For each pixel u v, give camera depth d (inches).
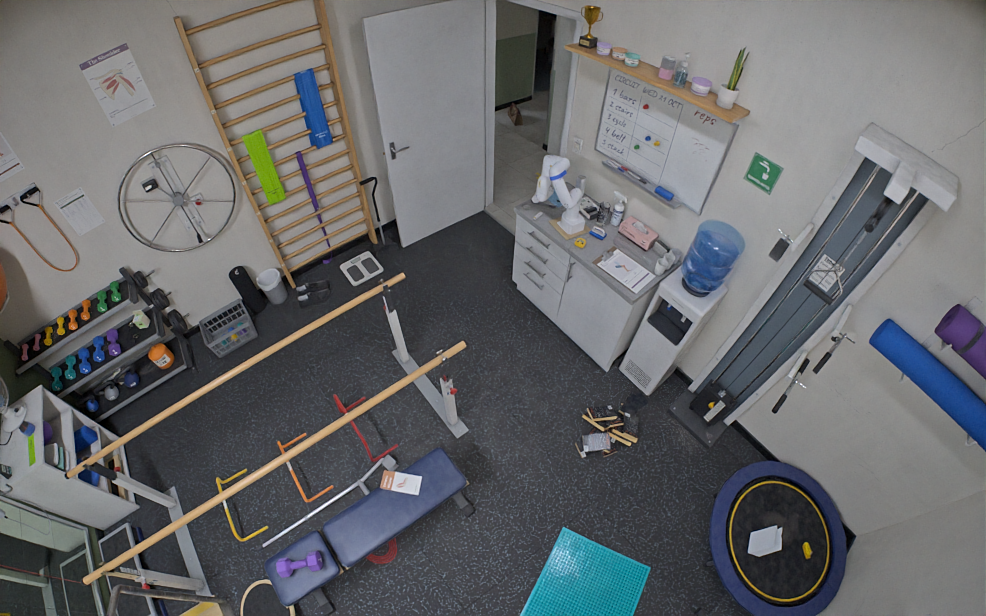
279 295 131.53
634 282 91.45
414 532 91.19
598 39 81.33
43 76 57.58
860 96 46.91
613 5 73.42
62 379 90.90
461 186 146.59
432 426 108.14
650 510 93.16
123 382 107.40
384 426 107.99
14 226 68.26
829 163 56.38
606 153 97.67
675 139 79.75
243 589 80.49
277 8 82.83
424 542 89.78
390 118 111.22
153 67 73.20
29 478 61.10
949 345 44.44
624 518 92.33
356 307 132.99
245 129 98.21
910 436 61.14
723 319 93.11
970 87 33.11
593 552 87.39
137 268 99.75
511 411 110.72
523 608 80.54
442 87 114.02
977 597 34.95
